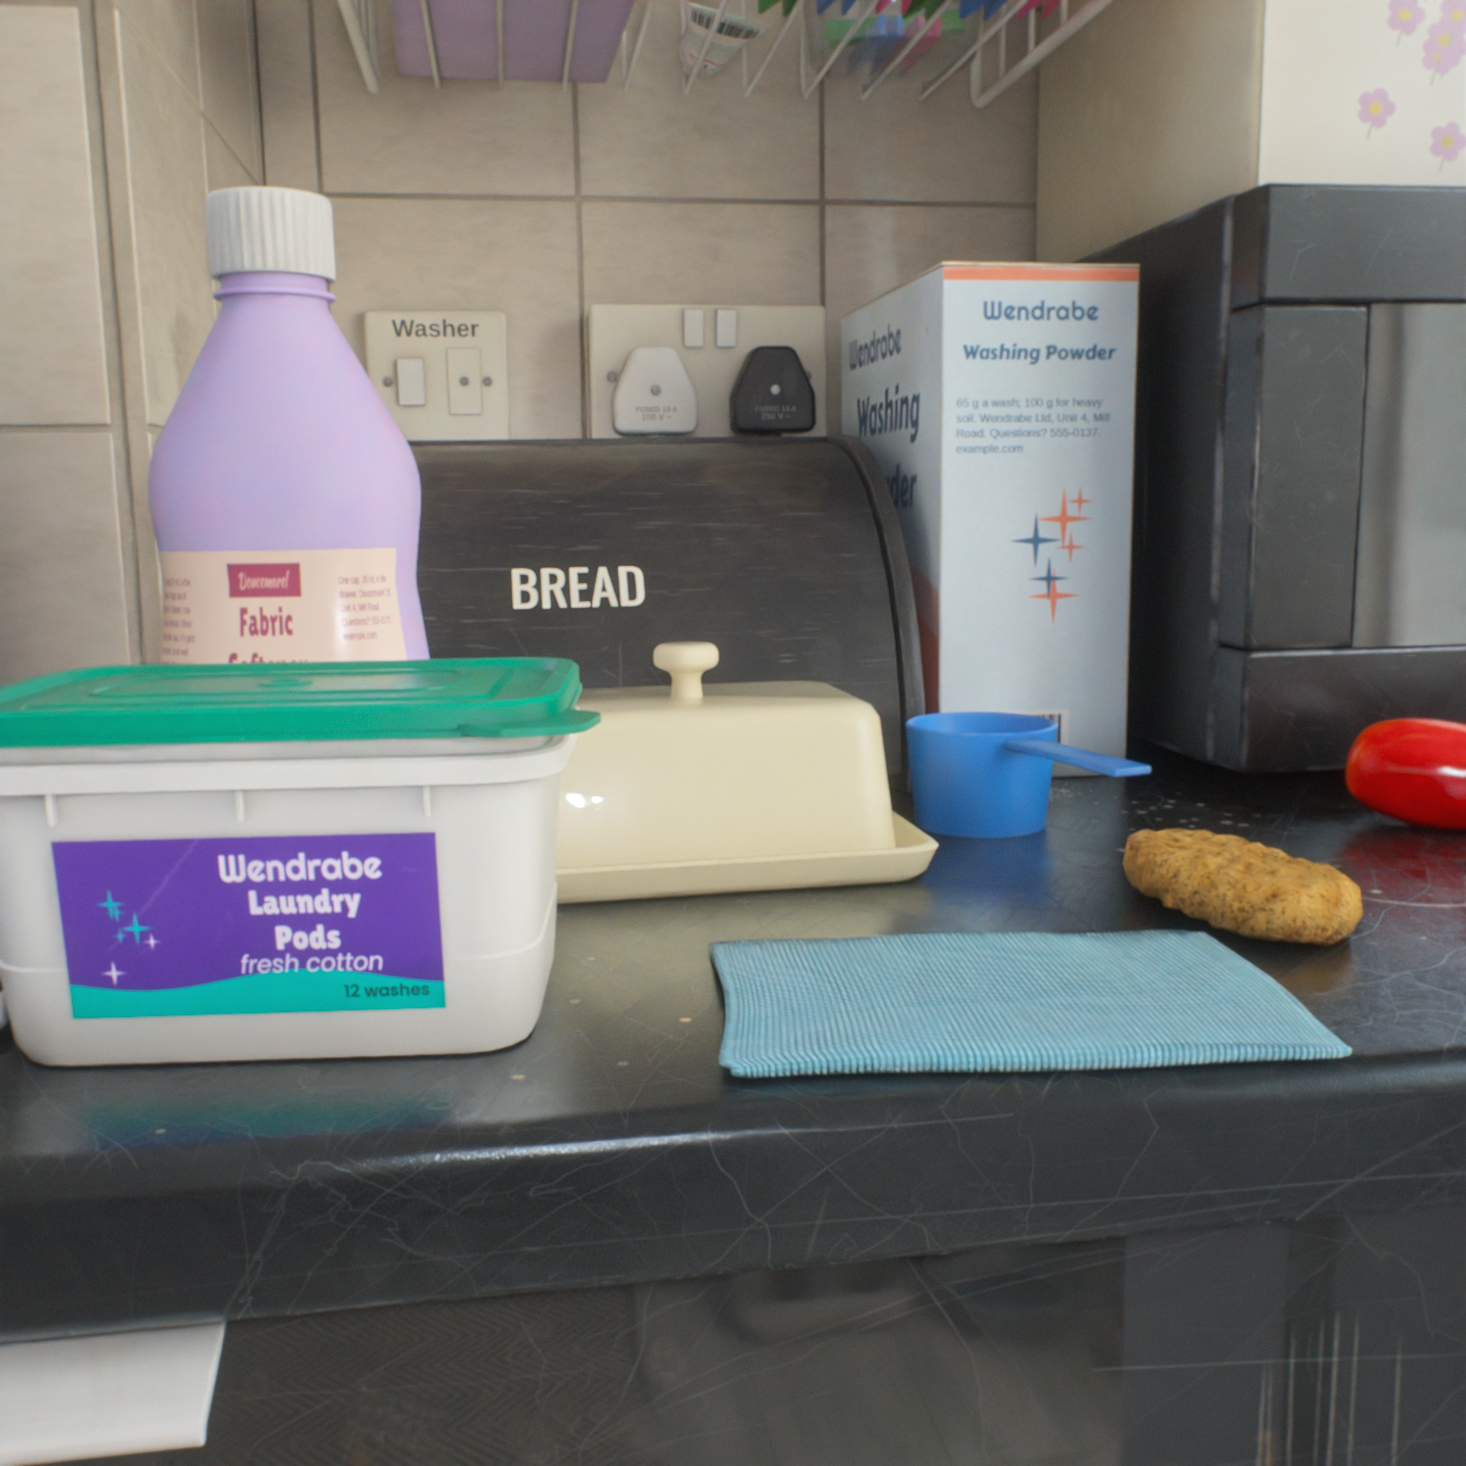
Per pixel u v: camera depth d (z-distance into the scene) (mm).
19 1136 317
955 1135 331
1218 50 664
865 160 923
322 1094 338
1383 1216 375
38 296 552
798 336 891
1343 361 606
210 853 342
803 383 872
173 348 613
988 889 505
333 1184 311
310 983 351
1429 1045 357
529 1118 323
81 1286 306
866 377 790
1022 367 667
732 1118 326
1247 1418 378
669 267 915
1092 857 547
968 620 681
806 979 394
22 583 567
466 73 794
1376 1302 379
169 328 607
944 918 471
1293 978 408
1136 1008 364
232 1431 337
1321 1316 377
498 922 352
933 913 477
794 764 510
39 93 542
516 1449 349
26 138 543
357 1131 318
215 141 723
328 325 483
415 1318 340
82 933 345
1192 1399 375
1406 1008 383
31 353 555
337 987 351
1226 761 641
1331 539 618
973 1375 364
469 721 335
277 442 466
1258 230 596
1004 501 675
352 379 480
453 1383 344
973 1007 367
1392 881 507
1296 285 598
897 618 670
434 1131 319
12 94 540
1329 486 614
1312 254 597
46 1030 351
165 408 594
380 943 349
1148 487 708
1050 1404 369
